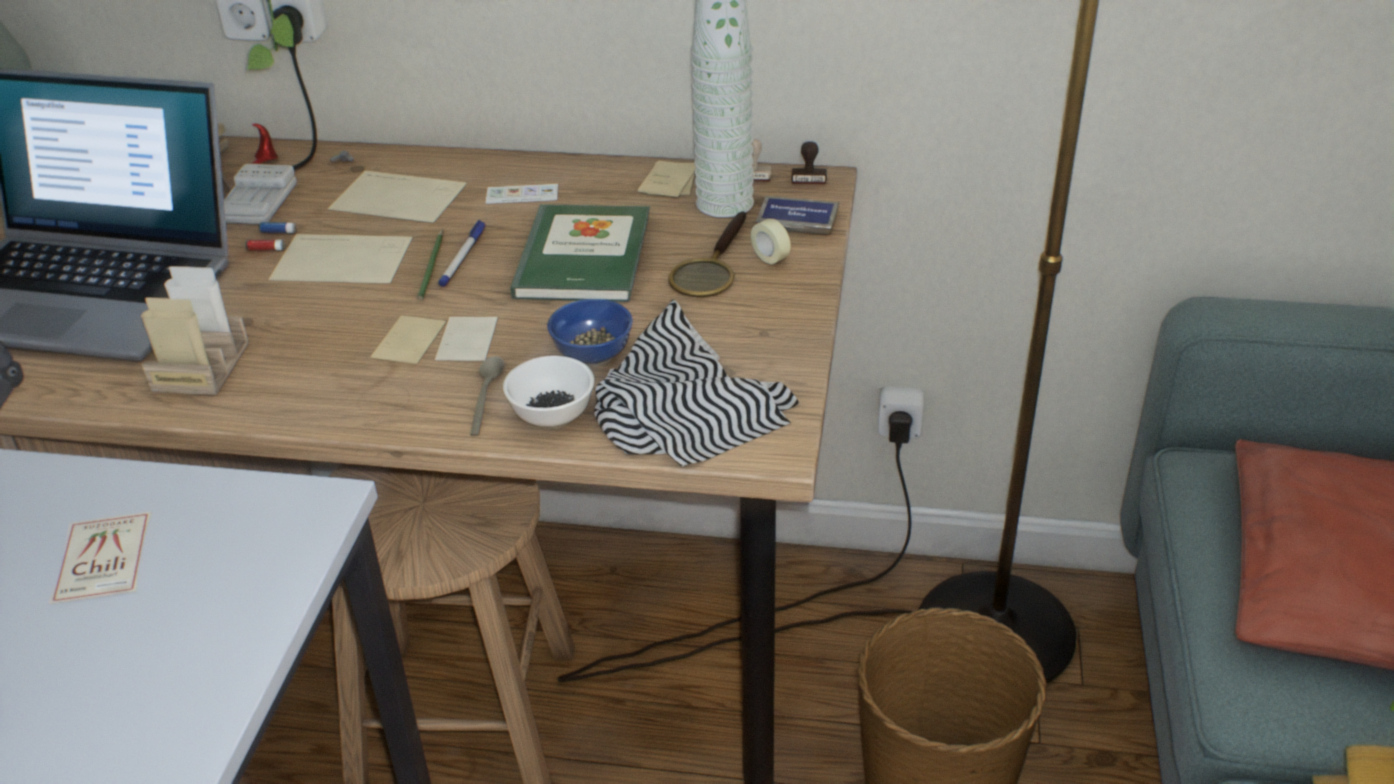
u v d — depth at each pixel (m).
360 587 1.475
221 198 1.774
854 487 2.357
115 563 1.335
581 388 1.539
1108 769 2.039
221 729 1.175
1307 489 1.751
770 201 1.878
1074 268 2.031
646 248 1.817
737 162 1.828
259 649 1.247
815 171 1.939
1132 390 2.146
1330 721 1.565
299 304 1.734
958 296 2.091
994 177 1.961
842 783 2.033
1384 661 1.576
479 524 1.841
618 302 1.717
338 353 1.646
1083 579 2.351
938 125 1.926
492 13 1.929
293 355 1.646
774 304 1.703
